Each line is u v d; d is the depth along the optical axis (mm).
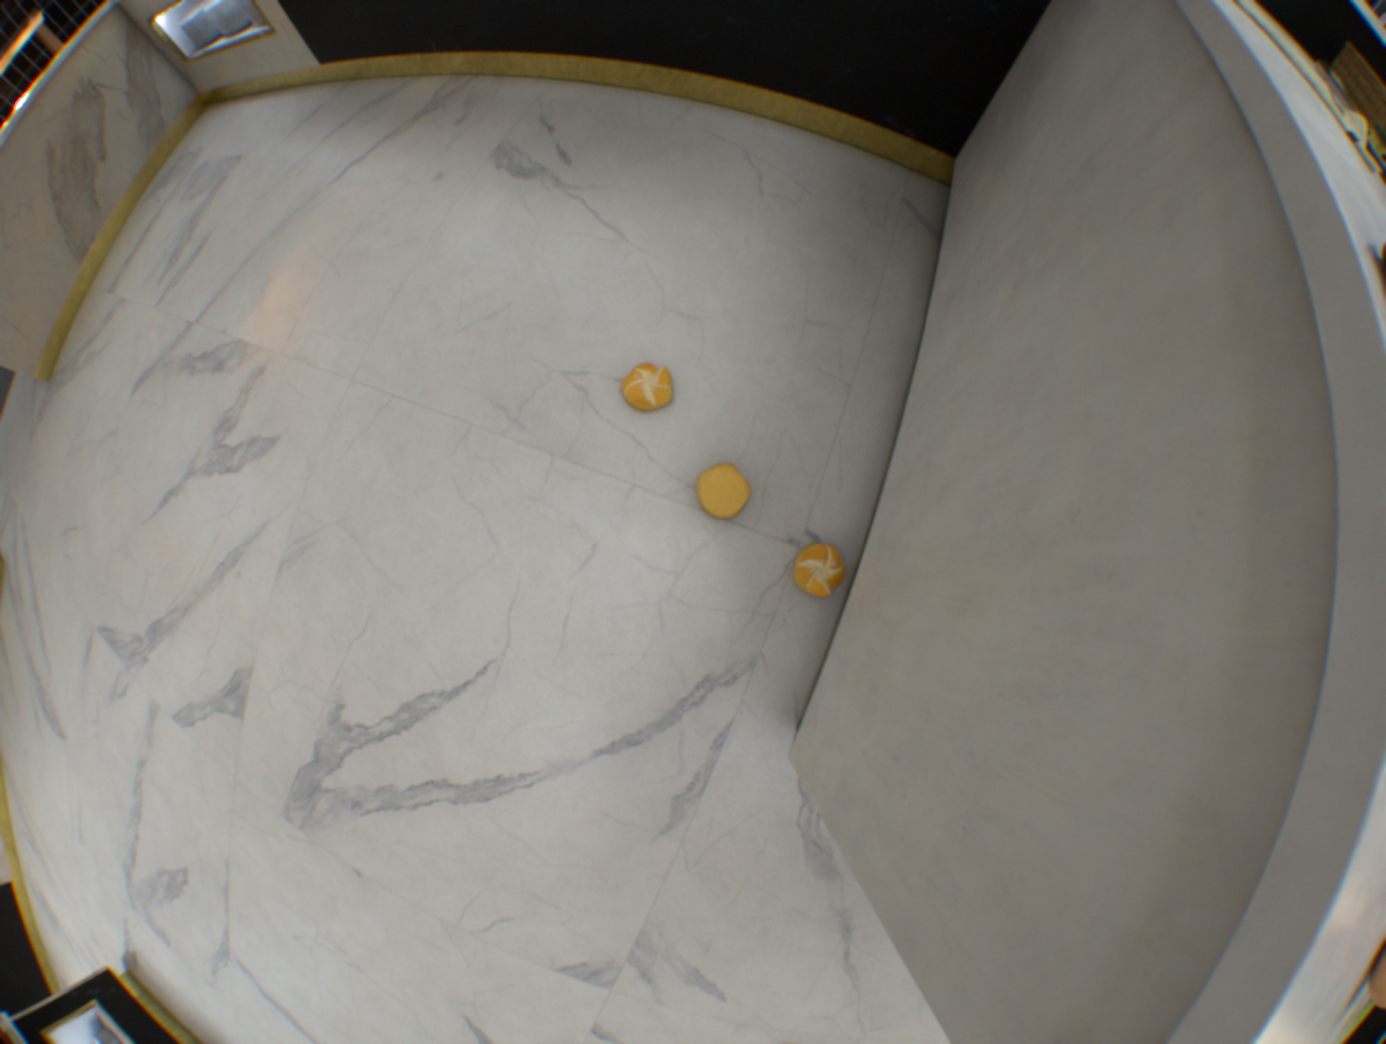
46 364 1002
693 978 836
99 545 949
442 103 1134
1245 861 100
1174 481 230
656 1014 819
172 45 785
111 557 945
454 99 1135
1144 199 283
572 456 982
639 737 913
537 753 906
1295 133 97
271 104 1187
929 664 487
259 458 983
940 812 353
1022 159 574
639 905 863
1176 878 131
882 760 495
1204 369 214
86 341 1057
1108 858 178
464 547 958
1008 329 538
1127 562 258
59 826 784
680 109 1113
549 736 911
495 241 1052
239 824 857
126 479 978
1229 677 153
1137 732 201
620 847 881
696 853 881
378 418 994
